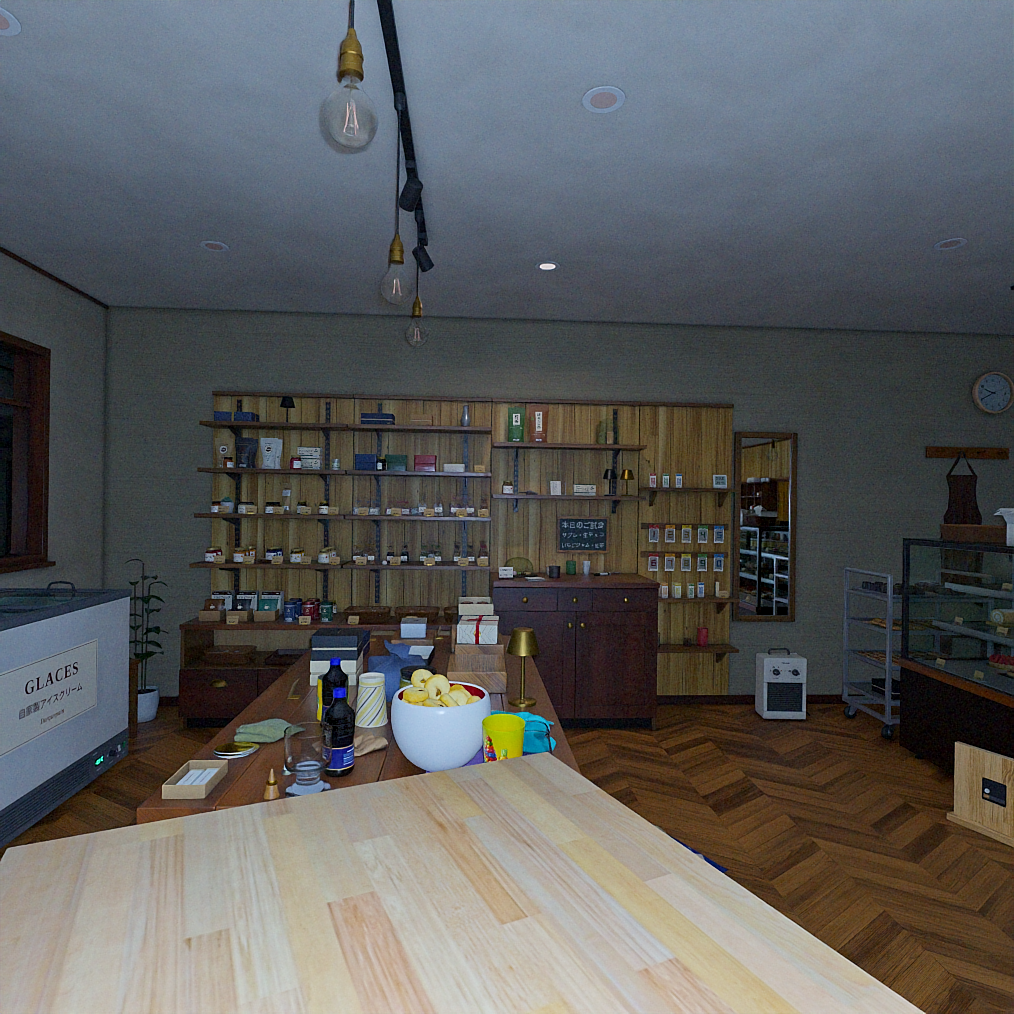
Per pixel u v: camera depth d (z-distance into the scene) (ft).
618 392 13.983
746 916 1.906
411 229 9.401
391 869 2.124
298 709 5.494
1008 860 7.940
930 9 5.139
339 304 13.005
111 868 2.106
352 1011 1.528
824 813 9.099
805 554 14.238
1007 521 9.578
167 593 13.425
